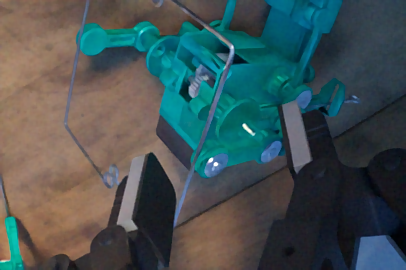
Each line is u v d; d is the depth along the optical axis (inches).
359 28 12.17
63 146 11.36
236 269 13.44
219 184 14.35
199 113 8.42
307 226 4.24
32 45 9.37
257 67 8.62
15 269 11.04
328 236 4.32
